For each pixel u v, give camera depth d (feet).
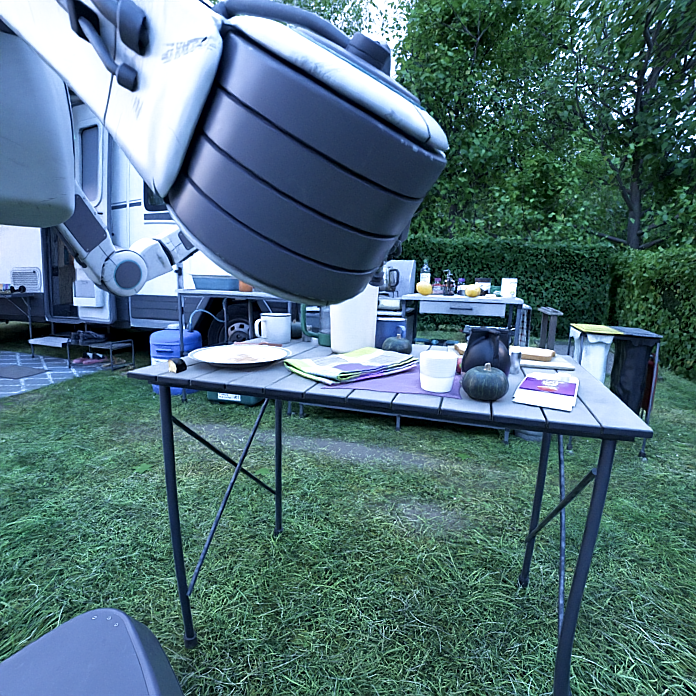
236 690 2.755
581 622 3.400
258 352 3.192
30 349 14.809
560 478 3.070
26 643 3.174
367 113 0.413
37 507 4.820
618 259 19.160
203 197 0.458
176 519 2.876
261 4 0.489
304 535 4.628
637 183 29.875
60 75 0.584
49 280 13.226
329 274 0.503
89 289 11.558
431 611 3.602
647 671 3.082
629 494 5.610
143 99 0.479
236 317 11.323
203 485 5.711
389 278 8.221
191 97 0.420
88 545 4.168
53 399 8.932
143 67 0.469
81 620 2.318
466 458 6.819
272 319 3.715
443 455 6.940
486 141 35.627
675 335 12.770
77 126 11.236
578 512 5.232
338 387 2.330
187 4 0.412
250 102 0.395
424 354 2.384
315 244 0.466
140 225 11.536
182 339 9.031
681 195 24.549
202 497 5.424
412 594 3.827
